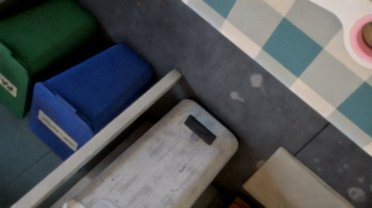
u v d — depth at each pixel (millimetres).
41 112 1582
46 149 1761
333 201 1556
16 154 1713
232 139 1626
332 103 255
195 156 1534
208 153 1558
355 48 221
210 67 1563
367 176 1428
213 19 272
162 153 1499
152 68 1724
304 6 234
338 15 217
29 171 1695
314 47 243
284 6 241
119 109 1585
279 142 1564
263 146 1618
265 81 1460
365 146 260
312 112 1419
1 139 1726
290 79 263
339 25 229
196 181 1486
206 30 1487
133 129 1930
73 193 1647
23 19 1629
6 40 1549
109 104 1552
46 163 1731
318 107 264
